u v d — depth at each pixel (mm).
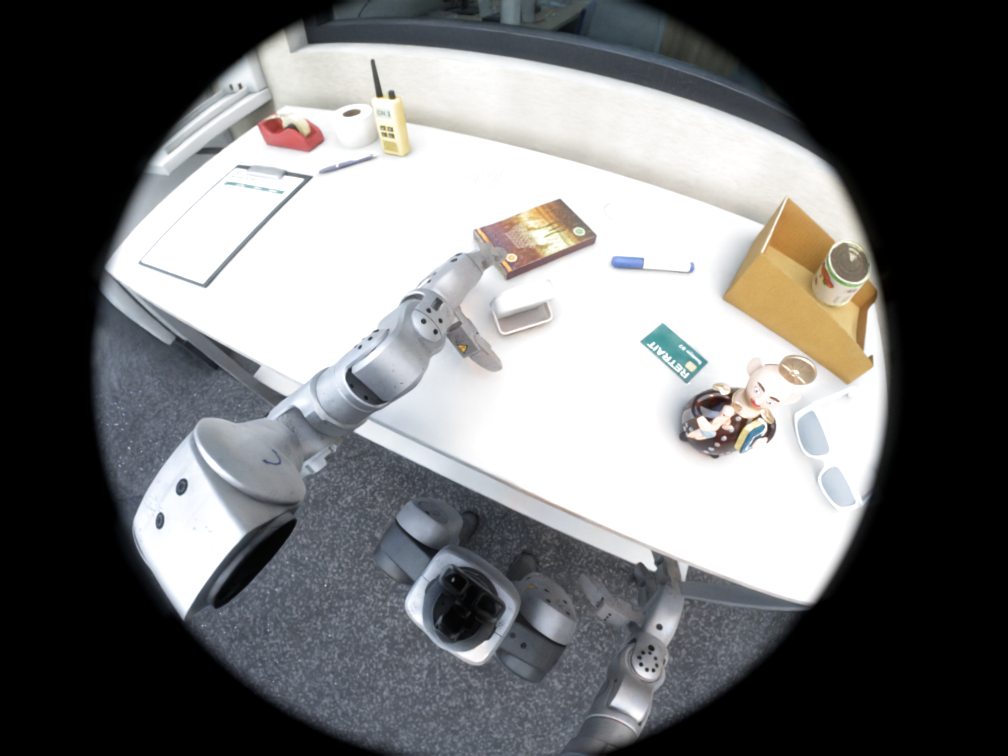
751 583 340
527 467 404
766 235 473
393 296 522
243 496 147
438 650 981
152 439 1272
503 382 456
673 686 914
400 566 479
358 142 712
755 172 576
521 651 428
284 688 897
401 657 968
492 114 712
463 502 1193
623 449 414
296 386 1121
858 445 410
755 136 530
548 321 502
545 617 456
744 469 401
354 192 645
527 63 637
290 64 765
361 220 605
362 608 1032
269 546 167
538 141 723
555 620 454
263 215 612
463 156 701
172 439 1276
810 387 454
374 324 498
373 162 694
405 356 281
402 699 910
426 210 616
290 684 907
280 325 497
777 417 433
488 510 1181
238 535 128
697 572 1079
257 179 671
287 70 785
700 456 409
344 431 320
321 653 962
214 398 1366
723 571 348
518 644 429
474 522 1144
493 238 556
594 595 437
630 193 648
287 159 711
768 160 546
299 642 973
